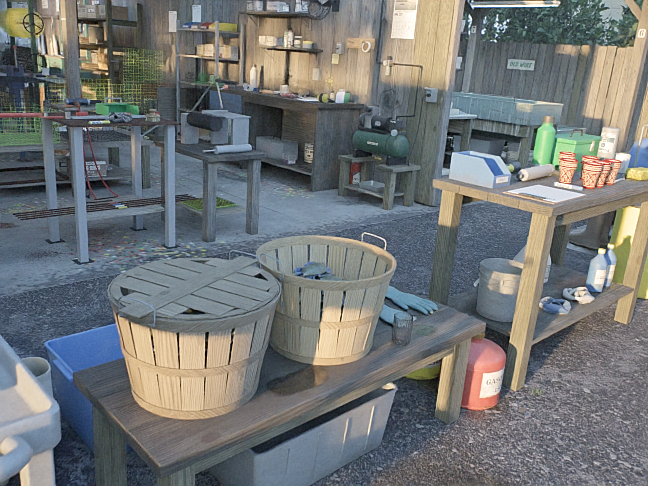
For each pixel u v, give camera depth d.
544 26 12.339
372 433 2.114
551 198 2.469
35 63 7.240
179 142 4.580
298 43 6.596
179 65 7.978
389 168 5.455
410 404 2.465
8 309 3.037
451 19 5.320
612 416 2.493
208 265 1.766
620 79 9.115
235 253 4.107
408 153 5.903
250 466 1.755
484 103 7.302
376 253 2.078
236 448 1.606
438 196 5.832
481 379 2.414
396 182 6.073
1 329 2.831
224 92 6.890
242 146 4.322
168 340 1.445
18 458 0.745
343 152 6.241
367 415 2.045
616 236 3.870
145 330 1.448
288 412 1.632
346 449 2.033
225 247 4.214
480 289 2.827
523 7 11.900
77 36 4.835
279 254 2.094
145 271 1.684
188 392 1.517
